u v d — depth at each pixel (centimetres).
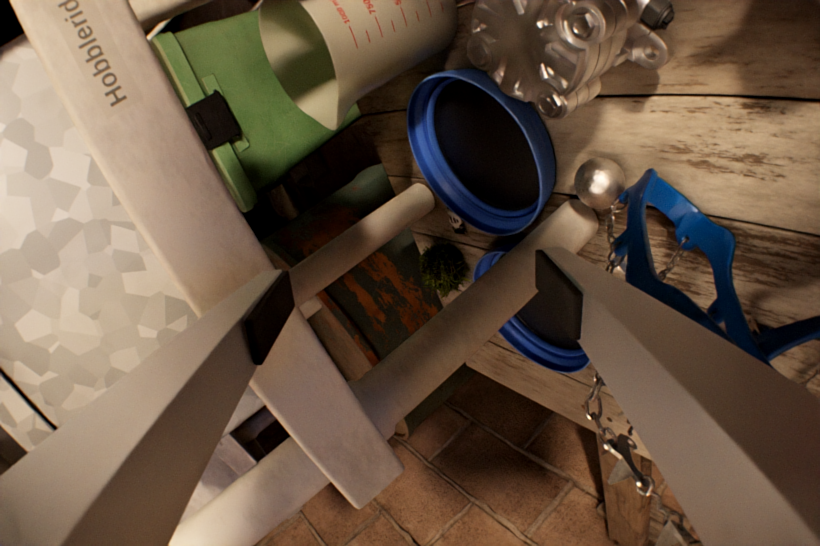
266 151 96.9
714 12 22.3
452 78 42.4
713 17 22.6
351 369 99.3
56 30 13.9
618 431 58.6
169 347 7.8
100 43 15.1
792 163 23.8
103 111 15.9
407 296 82.9
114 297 22.8
